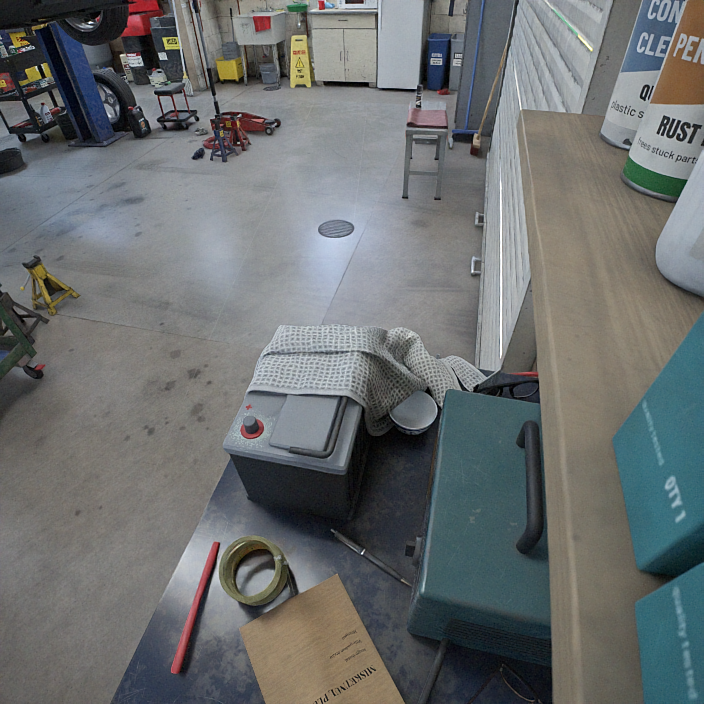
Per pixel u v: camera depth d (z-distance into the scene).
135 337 2.226
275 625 0.538
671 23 0.295
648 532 0.122
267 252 2.772
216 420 1.833
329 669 0.501
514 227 1.577
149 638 0.534
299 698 0.483
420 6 4.786
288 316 2.309
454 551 0.425
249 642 0.526
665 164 0.282
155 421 1.836
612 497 0.142
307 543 0.620
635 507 0.132
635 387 0.176
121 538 1.474
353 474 0.614
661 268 0.227
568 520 0.138
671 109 0.264
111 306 2.422
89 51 6.181
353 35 5.284
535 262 0.259
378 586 0.575
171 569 1.398
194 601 0.553
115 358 2.119
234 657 0.518
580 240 0.259
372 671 0.501
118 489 1.610
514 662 0.505
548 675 0.493
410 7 4.817
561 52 1.173
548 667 0.499
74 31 3.023
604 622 0.116
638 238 0.260
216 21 5.934
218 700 0.486
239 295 2.455
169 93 4.394
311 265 2.649
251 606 0.561
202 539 0.627
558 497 0.150
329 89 5.692
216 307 2.383
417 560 0.508
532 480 0.425
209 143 4.192
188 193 3.460
